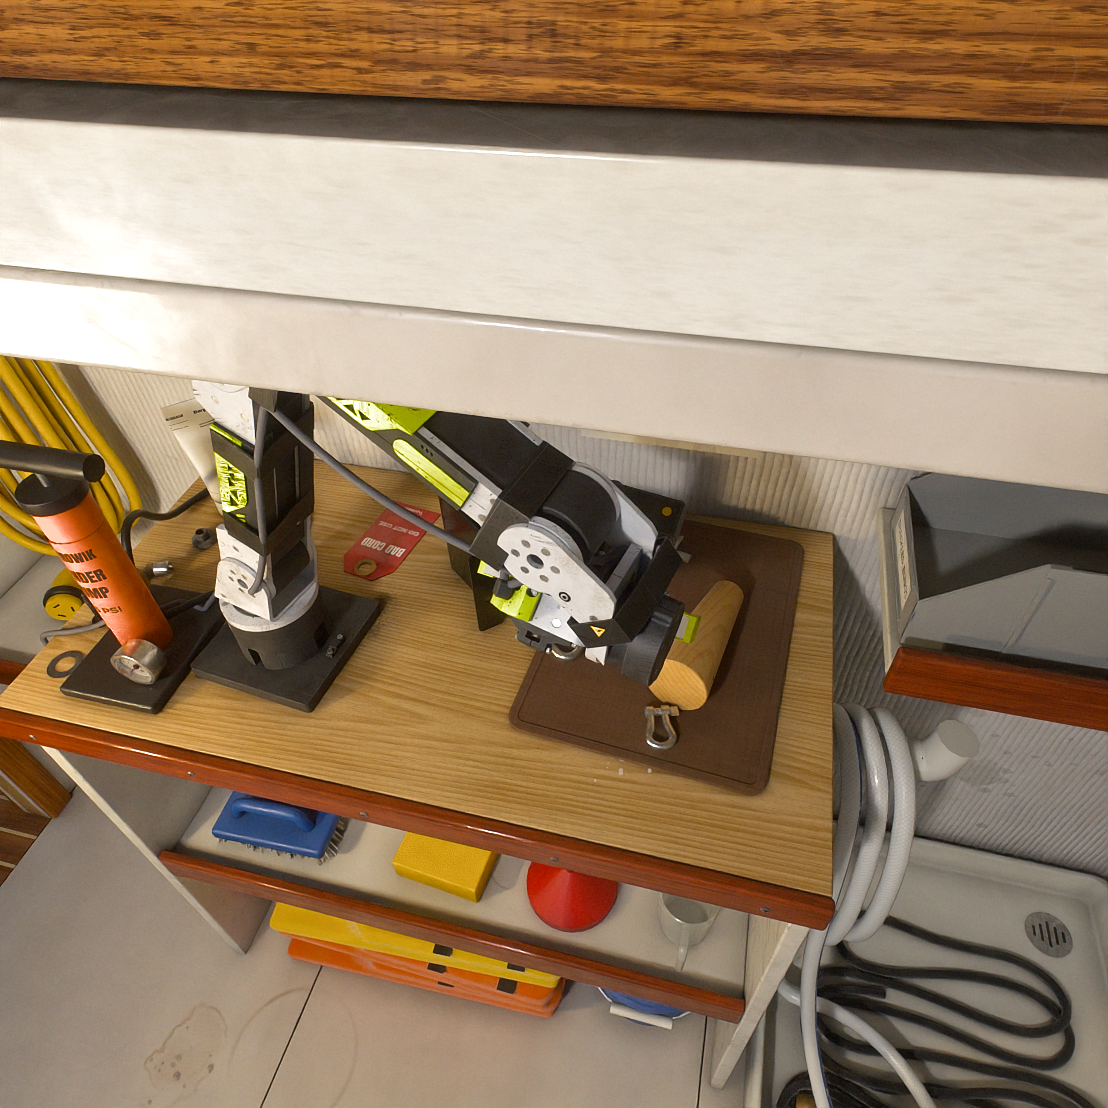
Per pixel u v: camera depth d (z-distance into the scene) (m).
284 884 1.009
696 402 0.299
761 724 0.735
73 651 0.825
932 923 1.284
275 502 0.618
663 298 0.273
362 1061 1.198
